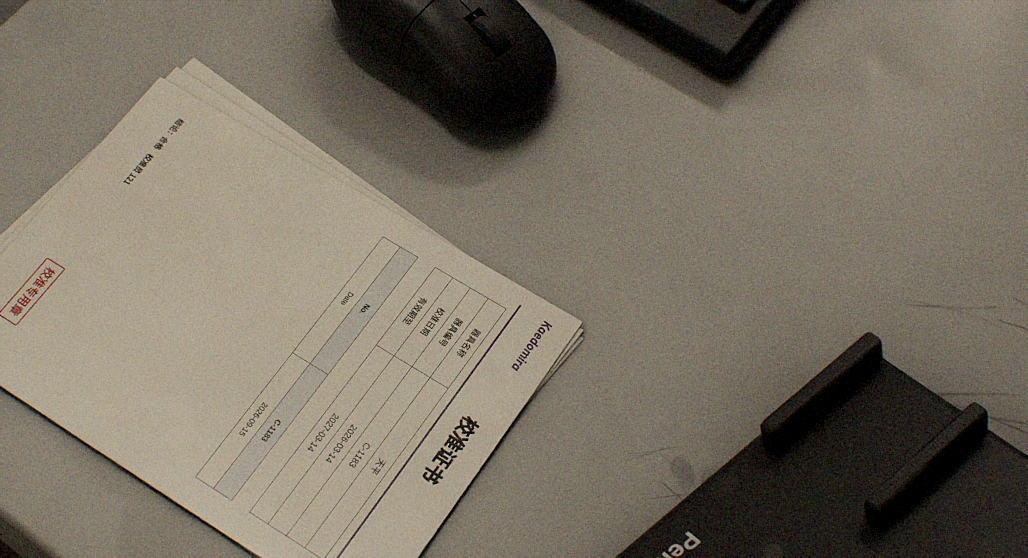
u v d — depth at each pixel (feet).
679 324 2.698
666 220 2.785
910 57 2.948
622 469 2.582
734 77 2.919
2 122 2.843
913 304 2.724
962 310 2.721
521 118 2.826
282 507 2.533
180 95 2.866
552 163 2.830
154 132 2.831
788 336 2.693
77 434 2.578
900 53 2.951
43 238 2.733
